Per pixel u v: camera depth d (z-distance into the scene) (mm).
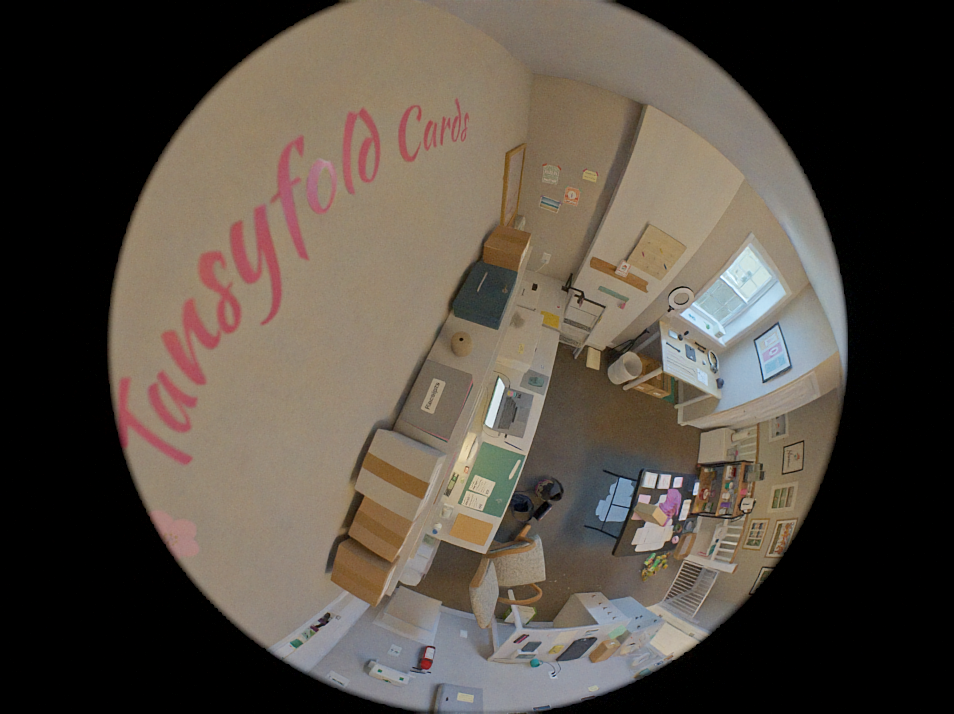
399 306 462
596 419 1997
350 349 343
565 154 876
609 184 919
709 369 1378
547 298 1765
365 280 323
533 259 1789
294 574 152
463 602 1058
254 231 108
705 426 1653
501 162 692
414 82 145
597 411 2036
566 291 1801
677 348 1495
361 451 460
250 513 115
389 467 435
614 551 824
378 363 451
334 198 189
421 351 676
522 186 1209
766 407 660
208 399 88
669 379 1958
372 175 224
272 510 164
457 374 641
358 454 448
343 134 135
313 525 268
